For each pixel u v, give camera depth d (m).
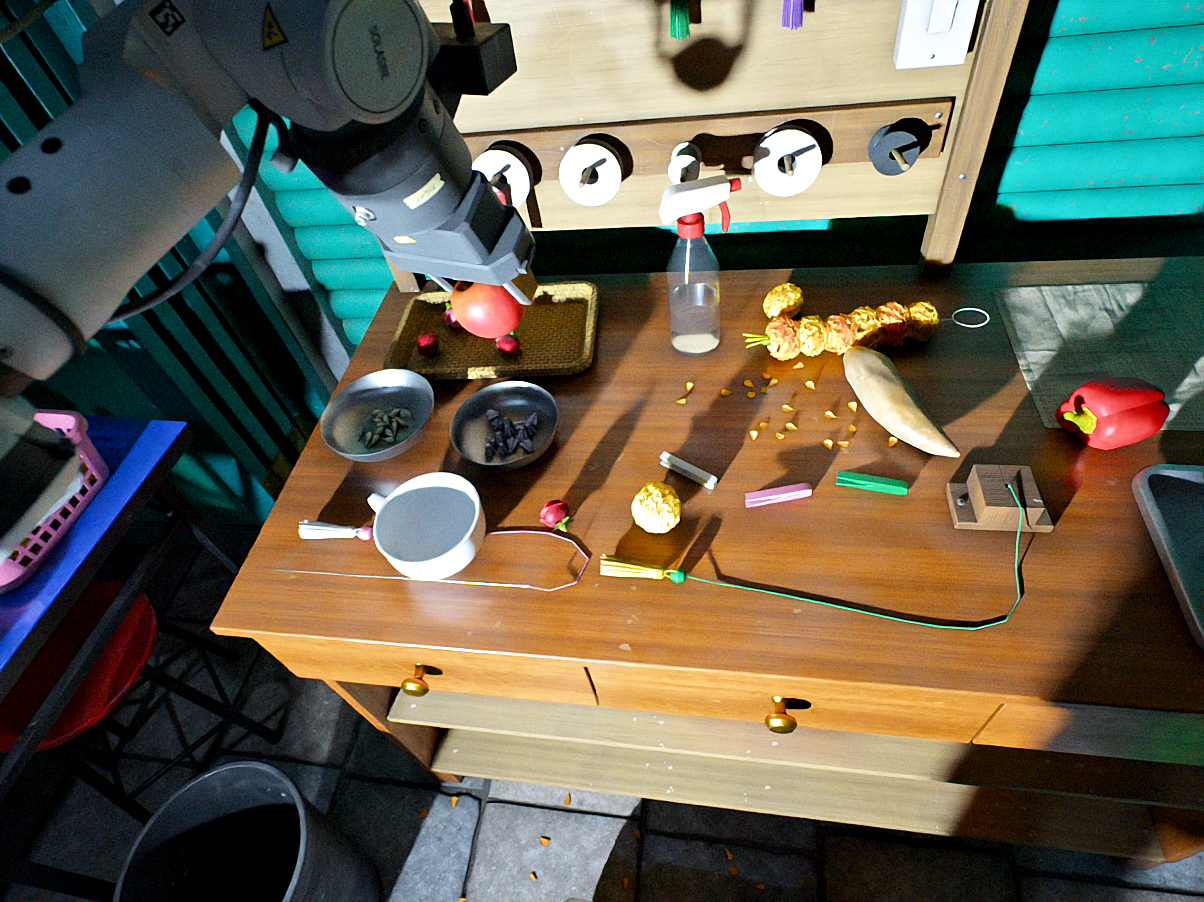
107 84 0.294
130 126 0.289
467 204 0.457
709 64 0.817
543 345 0.998
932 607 0.662
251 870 1.148
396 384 0.955
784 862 1.164
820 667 0.639
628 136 0.881
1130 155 0.978
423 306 1.083
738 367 0.916
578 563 0.750
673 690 0.740
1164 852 1.022
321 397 1.498
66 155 0.280
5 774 0.876
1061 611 0.642
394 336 1.019
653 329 0.991
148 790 1.397
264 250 1.298
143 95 0.292
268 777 1.031
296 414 1.497
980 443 0.780
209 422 1.245
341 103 0.319
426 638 0.716
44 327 0.280
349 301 1.410
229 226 0.396
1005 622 0.643
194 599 1.695
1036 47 0.899
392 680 0.850
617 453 0.846
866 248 1.152
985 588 0.667
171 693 1.534
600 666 0.681
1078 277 0.938
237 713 1.336
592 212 0.990
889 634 0.651
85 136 0.284
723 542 0.742
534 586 0.739
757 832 1.199
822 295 0.988
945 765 0.936
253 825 1.122
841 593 0.685
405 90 0.345
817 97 0.828
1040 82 0.923
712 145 0.874
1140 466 0.732
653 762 1.208
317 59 0.303
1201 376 0.798
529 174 0.924
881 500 0.749
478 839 1.256
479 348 1.014
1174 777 0.890
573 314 1.036
